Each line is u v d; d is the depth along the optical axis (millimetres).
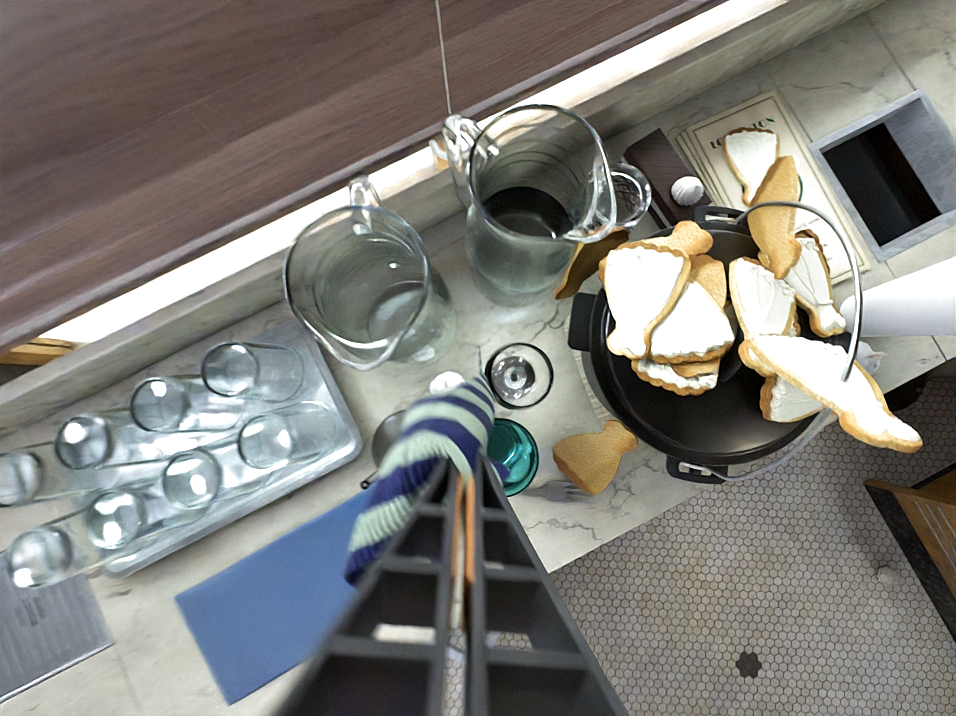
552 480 505
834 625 1337
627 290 376
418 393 515
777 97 543
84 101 259
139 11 222
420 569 72
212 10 228
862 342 490
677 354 360
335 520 497
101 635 493
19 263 344
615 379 395
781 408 367
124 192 312
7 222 303
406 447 114
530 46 402
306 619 487
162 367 520
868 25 557
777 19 467
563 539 499
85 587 496
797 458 1385
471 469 101
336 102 352
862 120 544
